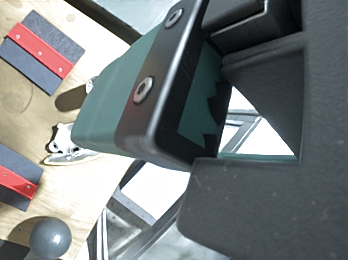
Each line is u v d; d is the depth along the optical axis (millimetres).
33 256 563
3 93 222
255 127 379
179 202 380
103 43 262
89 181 276
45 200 255
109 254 1207
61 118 254
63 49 241
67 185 265
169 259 345
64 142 252
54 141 246
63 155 251
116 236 1213
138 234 1263
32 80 232
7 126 228
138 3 265
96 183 279
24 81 230
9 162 230
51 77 240
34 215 250
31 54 226
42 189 252
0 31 213
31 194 241
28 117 238
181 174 1040
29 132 240
